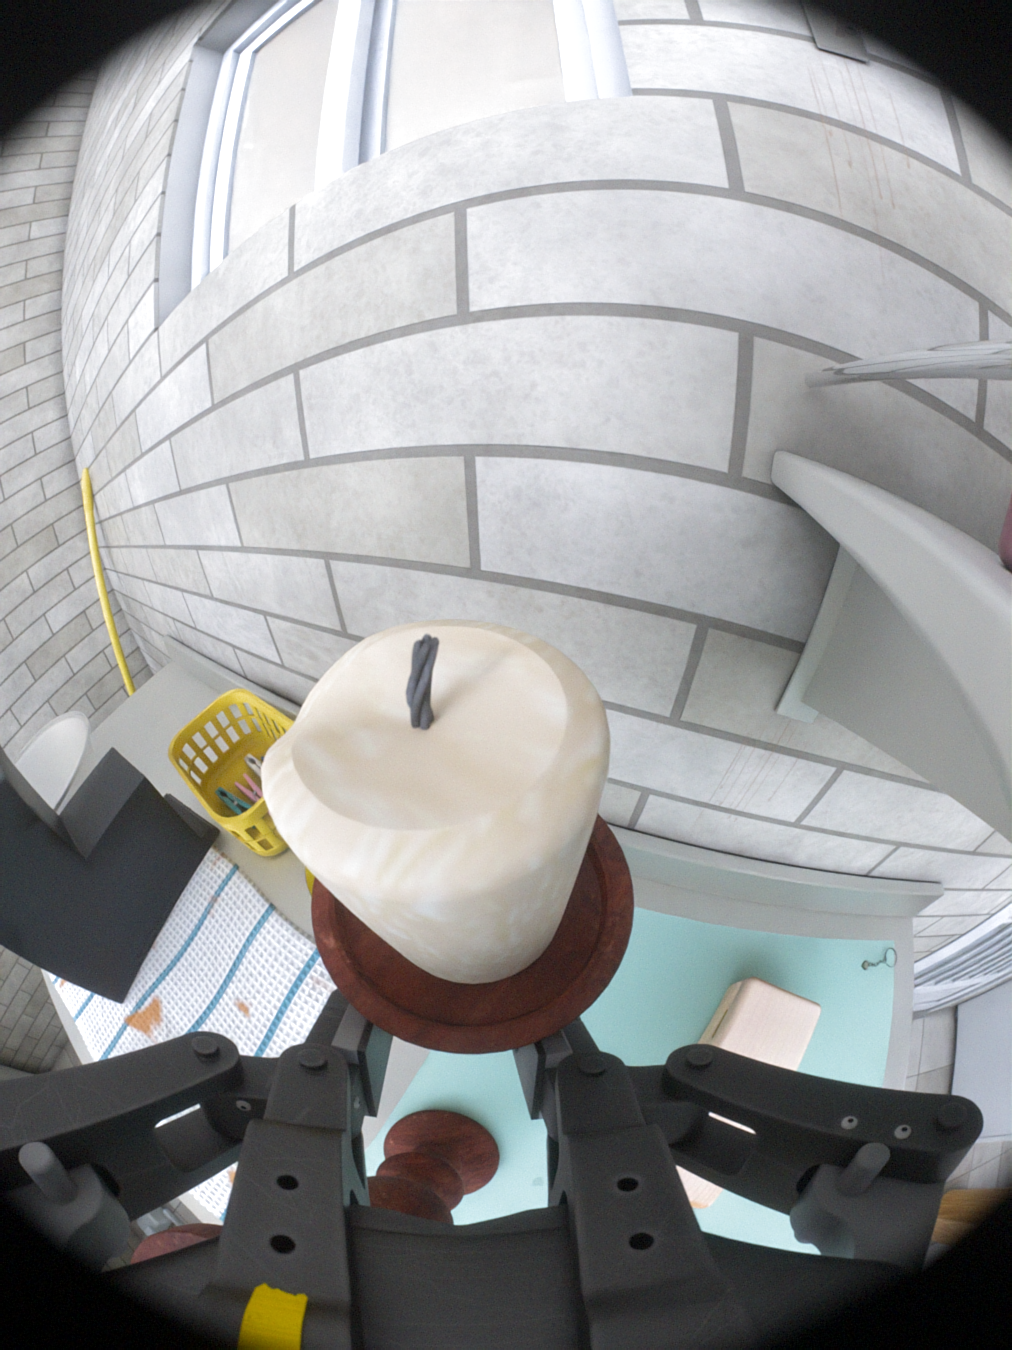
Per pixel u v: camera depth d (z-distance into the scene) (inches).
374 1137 4.45
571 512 6.35
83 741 12.69
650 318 3.85
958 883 5.60
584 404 5.14
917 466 2.94
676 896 10.42
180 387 7.79
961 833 5.03
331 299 5.07
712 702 7.24
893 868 6.98
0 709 13.72
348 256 4.32
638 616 6.95
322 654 12.18
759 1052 4.82
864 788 6.38
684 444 4.88
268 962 8.37
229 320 5.82
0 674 13.66
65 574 19.99
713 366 3.93
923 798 5.50
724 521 5.28
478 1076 6.35
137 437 10.38
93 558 19.16
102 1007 4.48
